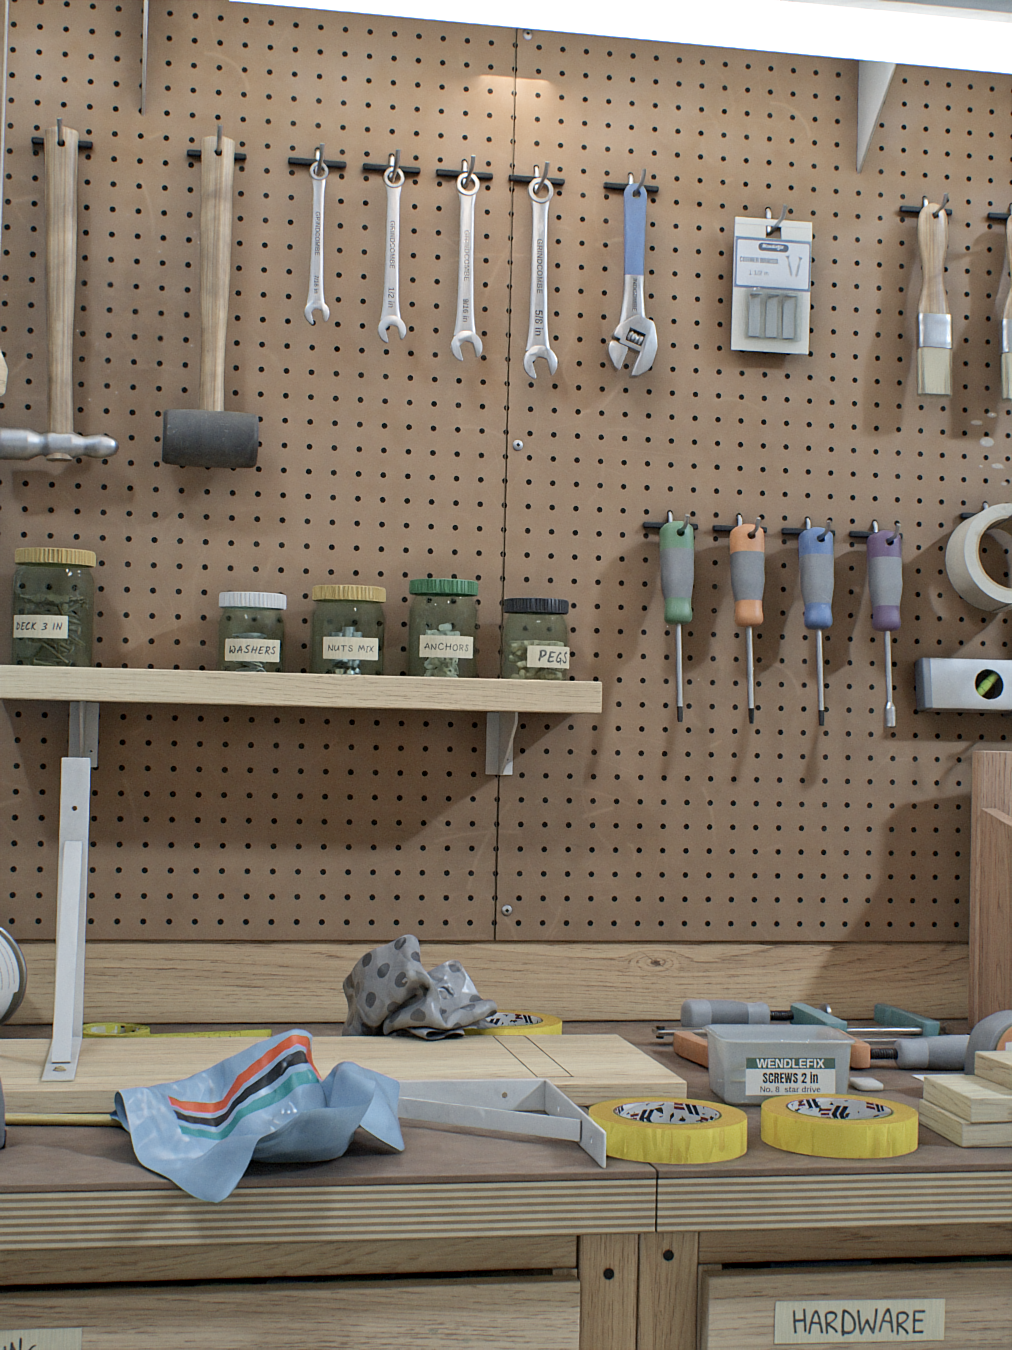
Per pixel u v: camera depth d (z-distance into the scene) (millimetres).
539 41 1993
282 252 1937
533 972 1971
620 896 1986
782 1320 1369
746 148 2033
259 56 1937
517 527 1975
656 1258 1372
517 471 1977
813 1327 1373
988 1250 1423
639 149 2010
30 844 1875
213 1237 1270
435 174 1968
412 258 1962
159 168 1915
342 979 1934
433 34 1972
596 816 1984
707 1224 1334
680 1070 1715
